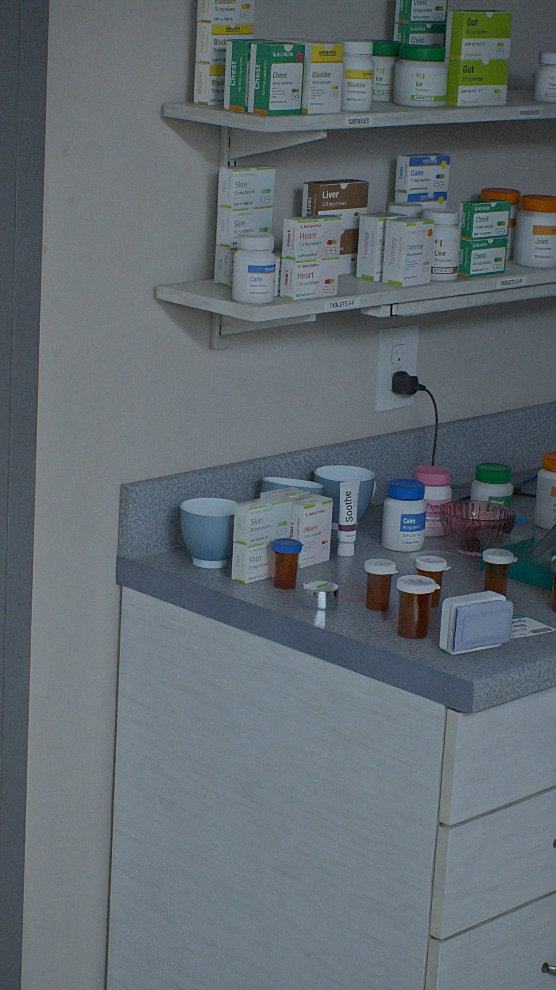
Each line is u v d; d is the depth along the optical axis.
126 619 3.099
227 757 2.995
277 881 2.962
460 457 3.548
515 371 3.637
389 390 3.417
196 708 3.024
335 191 3.133
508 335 3.603
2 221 2.807
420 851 2.772
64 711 3.086
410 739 2.757
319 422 3.327
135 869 3.164
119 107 2.918
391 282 3.117
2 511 2.911
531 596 3.012
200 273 3.087
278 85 2.855
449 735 2.714
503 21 3.155
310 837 2.906
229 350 3.160
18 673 2.993
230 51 2.881
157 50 2.943
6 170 2.794
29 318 2.873
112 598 3.104
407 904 2.801
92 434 3.010
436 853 2.758
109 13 2.872
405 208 3.194
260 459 3.239
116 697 3.152
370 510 3.386
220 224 3.023
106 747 3.159
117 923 3.210
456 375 3.532
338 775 2.853
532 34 3.481
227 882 3.032
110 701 3.145
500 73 3.174
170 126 2.989
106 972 3.260
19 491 2.925
